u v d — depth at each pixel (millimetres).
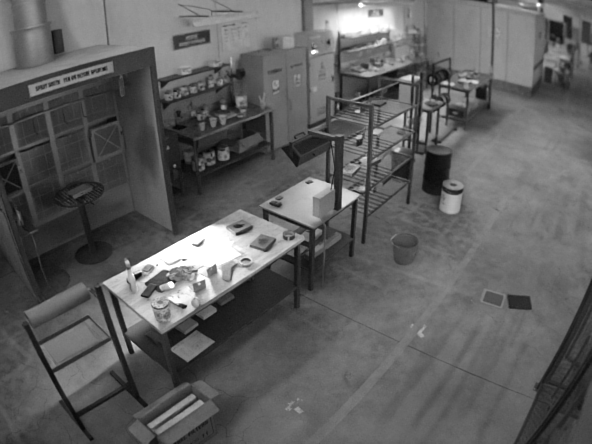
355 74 8815
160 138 4864
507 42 10227
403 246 4697
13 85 3495
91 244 5052
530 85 10183
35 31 4175
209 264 3505
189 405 2784
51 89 3781
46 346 2803
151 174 5328
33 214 4908
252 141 6862
